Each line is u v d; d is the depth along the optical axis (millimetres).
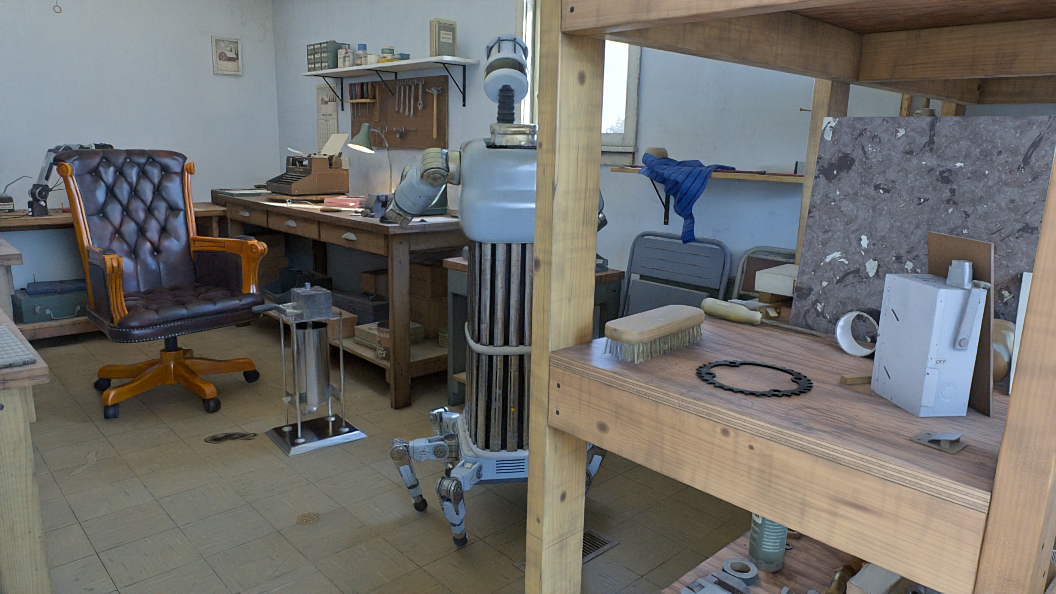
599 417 906
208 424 3032
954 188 959
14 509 1455
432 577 2008
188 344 4183
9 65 4080
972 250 740
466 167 1982
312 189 3998
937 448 670
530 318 2069
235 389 3459
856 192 1053
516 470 2195
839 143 1071
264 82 5101
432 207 3470
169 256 3449
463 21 3536
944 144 968
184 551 2102
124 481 2516
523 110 3302
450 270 3140
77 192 3147
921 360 746
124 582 1949
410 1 3836
